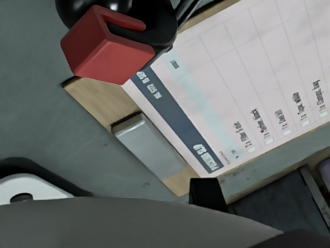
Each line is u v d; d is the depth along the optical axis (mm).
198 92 444
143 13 310
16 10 331
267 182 2778
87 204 55
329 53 458
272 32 413
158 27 268
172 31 278
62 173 485
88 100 411
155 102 437
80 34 231
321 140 588
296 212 2678
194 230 52
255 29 405
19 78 376
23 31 345
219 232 53
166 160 493
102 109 424
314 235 55
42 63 372
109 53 229
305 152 599
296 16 407
